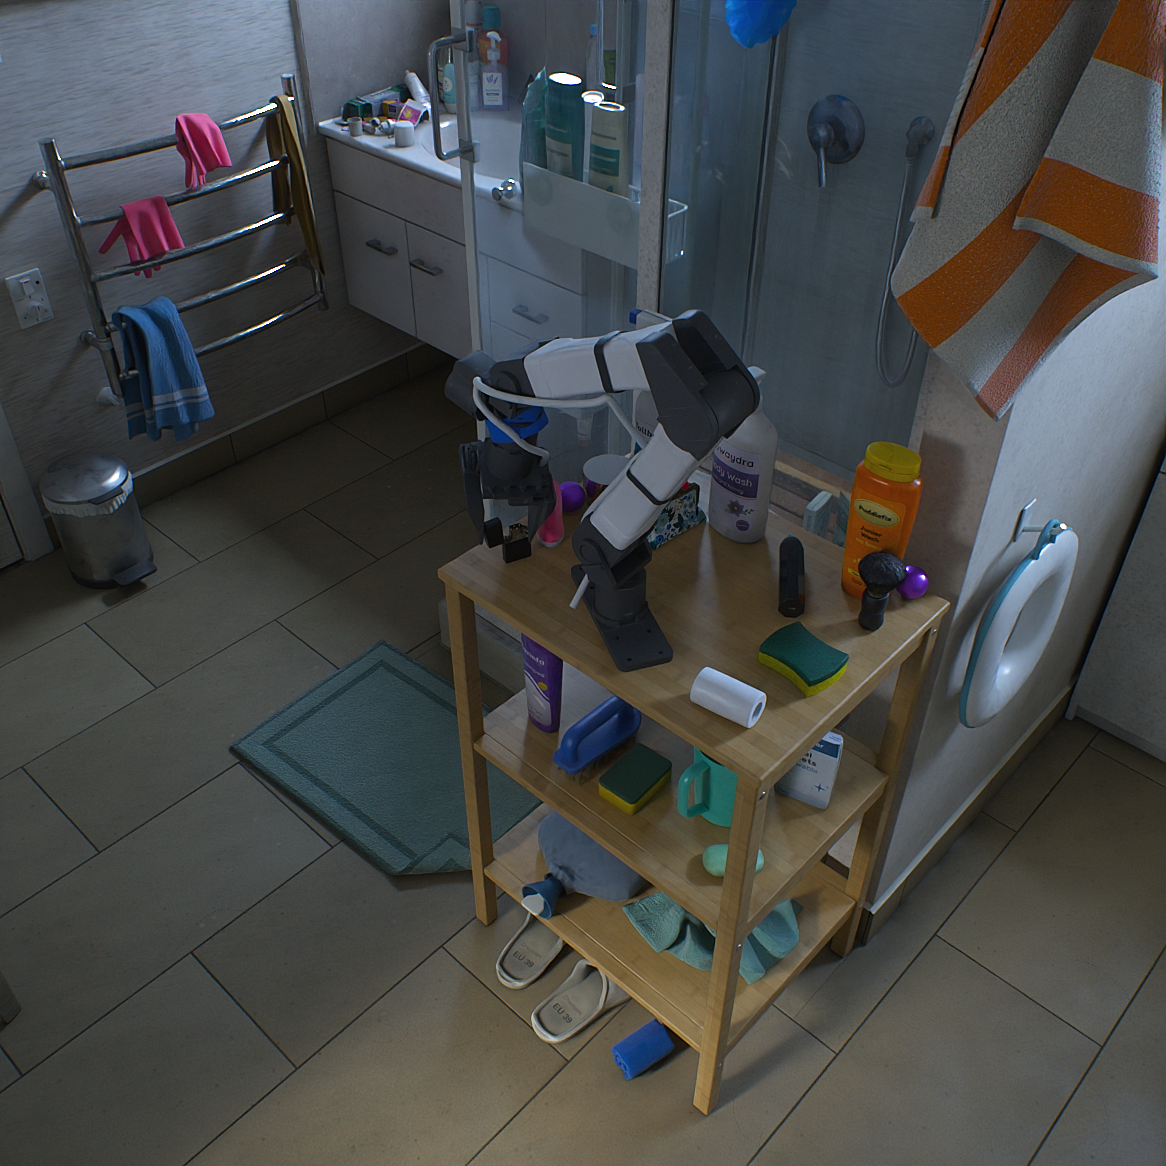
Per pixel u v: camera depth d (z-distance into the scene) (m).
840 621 1.458
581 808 1.631
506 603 1.481
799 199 2.576
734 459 1.501
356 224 2.959
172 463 2.978
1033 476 1.514
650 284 1.702
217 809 2.229
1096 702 2.328
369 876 2.113
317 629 2.623
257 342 3.016
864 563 1.390
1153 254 1.138
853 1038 1.877
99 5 2.360
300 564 2.802
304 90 2.788
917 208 1.157
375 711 2.421
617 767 1.647
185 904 2.065
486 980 1.953
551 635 1.435
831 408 2.793
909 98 2.290
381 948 1.999
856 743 1.727
